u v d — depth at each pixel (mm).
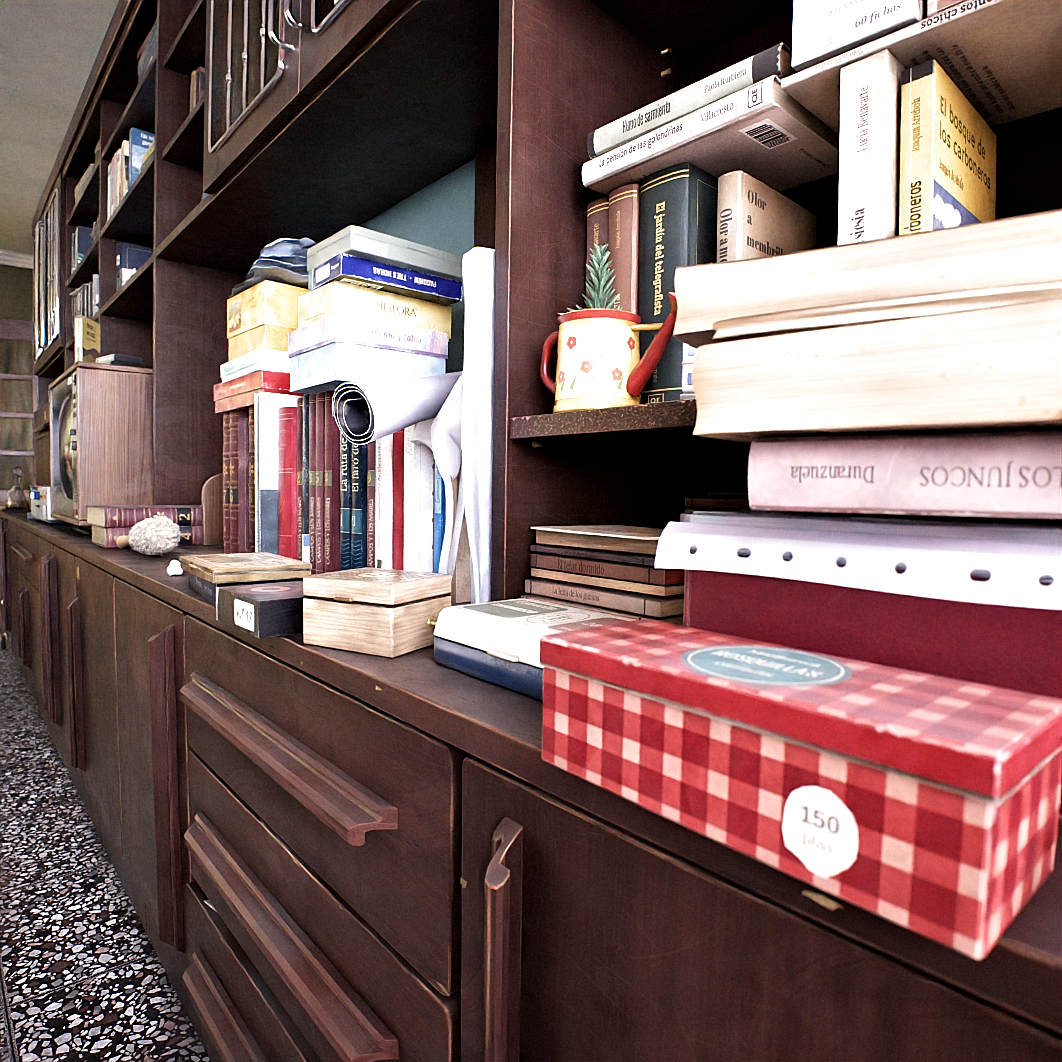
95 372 1659
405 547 863
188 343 1696
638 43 755
